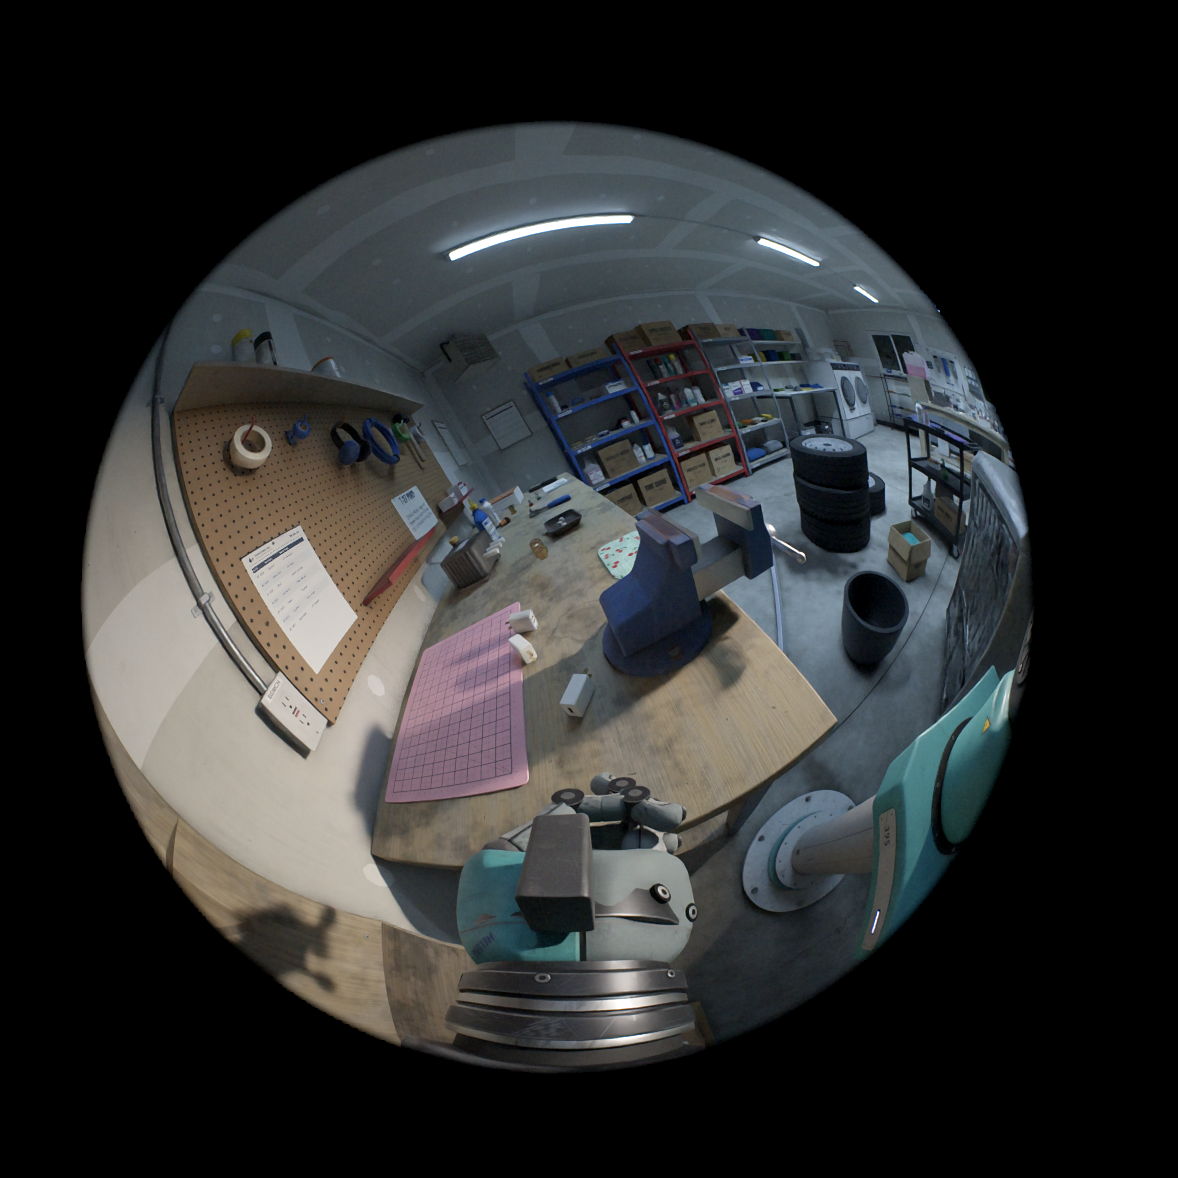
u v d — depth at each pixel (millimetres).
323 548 501
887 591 643
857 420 1884
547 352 2257
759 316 1774
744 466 2599
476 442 2684
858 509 978
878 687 591
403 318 1026
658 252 873
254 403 252
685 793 222
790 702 228
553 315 2003
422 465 1308
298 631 364
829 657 894
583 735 343
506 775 332
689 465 2635
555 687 435
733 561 355
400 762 424
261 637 273
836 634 938
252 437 253
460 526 1583
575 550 788
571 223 477
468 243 508
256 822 108
